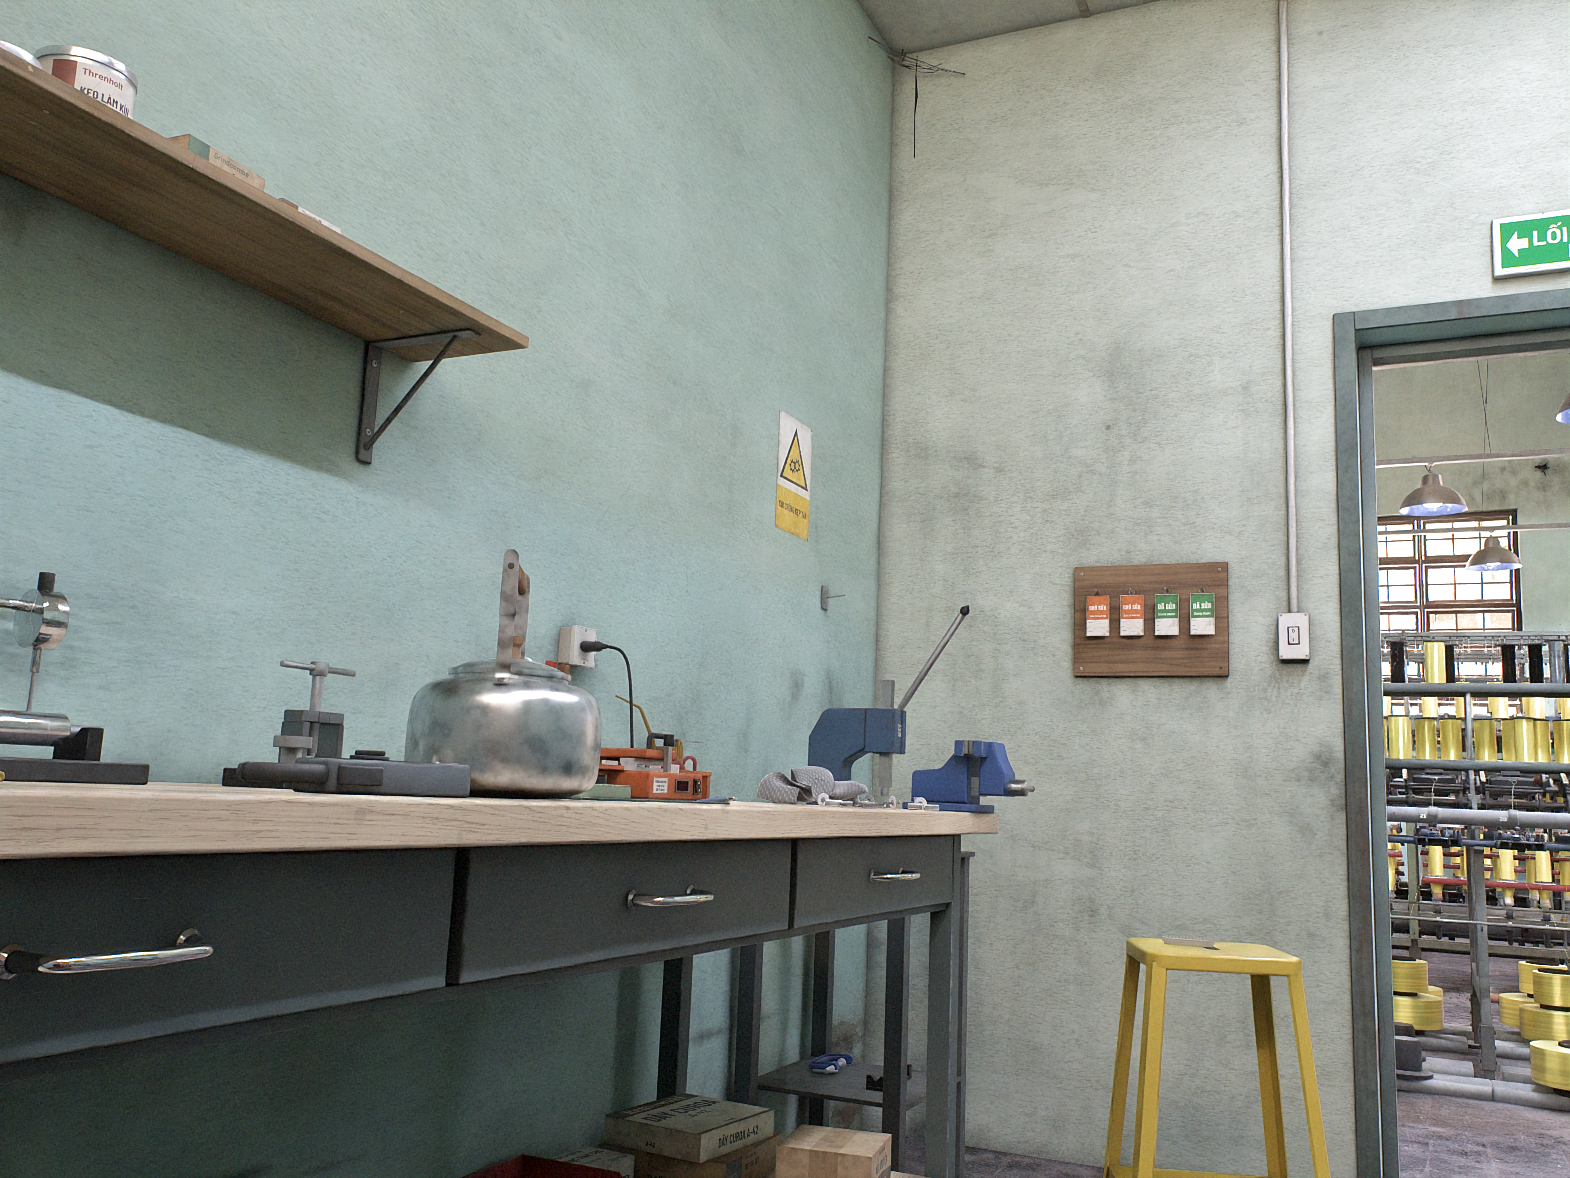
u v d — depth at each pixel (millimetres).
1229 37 3744
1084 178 3858
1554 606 12397
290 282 1779
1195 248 3686
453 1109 2133
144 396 1651
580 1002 2463
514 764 1298
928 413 3945
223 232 1625
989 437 3851
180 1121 1667
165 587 1670
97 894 850
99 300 1599
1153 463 3637
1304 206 3579
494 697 1307
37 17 1540
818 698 3495
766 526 3243
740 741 3081
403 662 2058
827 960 3348
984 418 3867
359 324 1931
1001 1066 3545
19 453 1501
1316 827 3316
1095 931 3500
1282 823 3351
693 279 2946
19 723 1166
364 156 2017
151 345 1663
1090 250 3814
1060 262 3847
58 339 1549
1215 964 2354
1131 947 2536
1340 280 3508
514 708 1306
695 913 1548
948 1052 2371
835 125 3726
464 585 2197
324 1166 1881
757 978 2985
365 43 2027
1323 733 3345
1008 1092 3527
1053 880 3567
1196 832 3434
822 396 3583
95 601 1581
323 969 1022
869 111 3973
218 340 1757
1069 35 3952
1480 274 3367
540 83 2440
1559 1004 5260
